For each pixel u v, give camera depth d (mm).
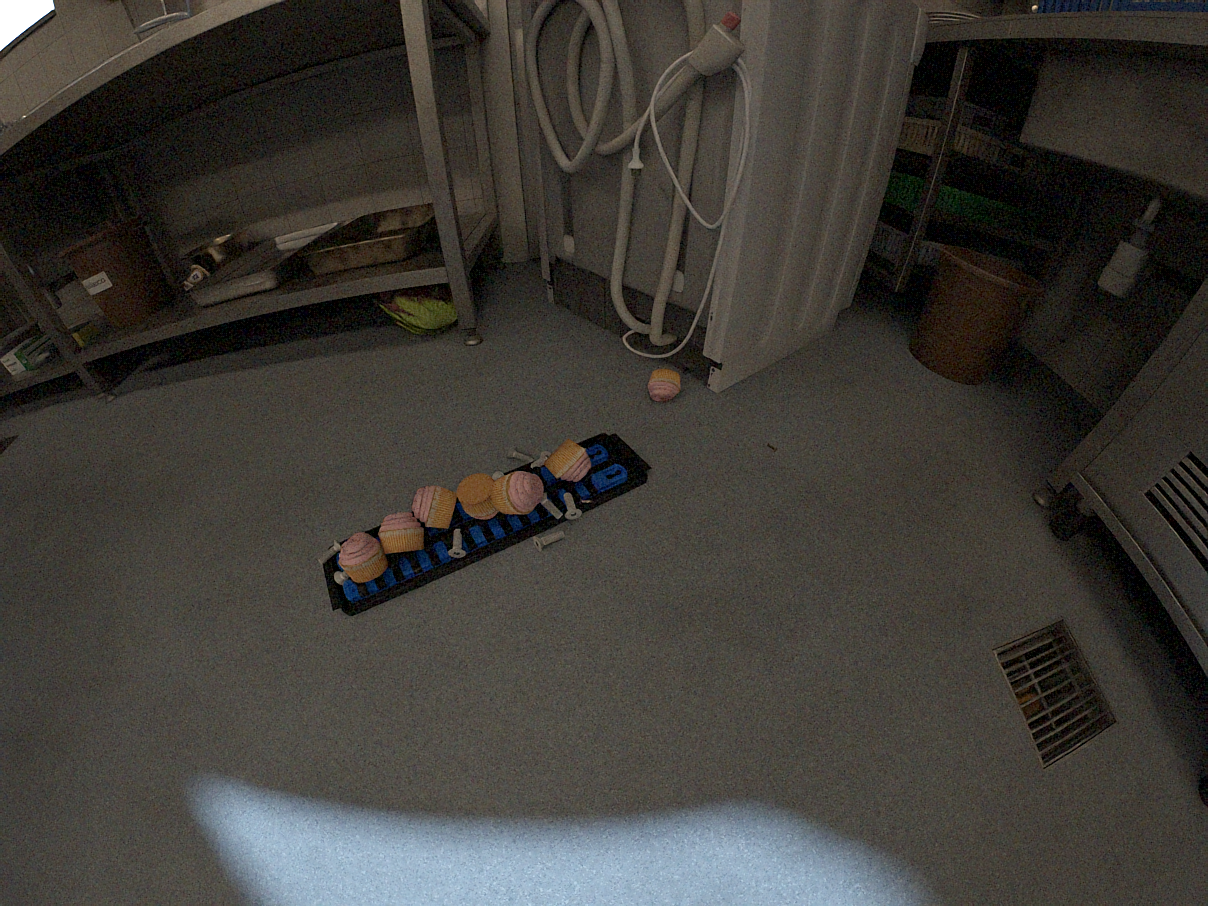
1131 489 365
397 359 955
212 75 556
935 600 475
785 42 365
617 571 544
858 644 446
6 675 308
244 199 1084
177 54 376
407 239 841
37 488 645
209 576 514
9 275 564
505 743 383
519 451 712
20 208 540
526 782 352
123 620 435
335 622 480
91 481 666
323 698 404
